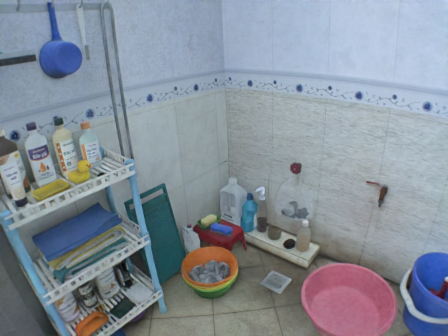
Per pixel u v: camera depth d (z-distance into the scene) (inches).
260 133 64.47
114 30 40.90
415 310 40.38
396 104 43.62
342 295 52.85
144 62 48.03
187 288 57.65
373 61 43.60
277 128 61.09
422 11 35.92
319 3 45.57
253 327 48.33
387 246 53.07
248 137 67.10
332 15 45.00
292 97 56.16
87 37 38.96
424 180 44.44
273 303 53.10
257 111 62.87
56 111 38.38
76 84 39.73
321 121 53.95
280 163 63.79
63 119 39.52
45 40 34.42
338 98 50.08
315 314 49.55
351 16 43.03
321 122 54.02
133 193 40.66
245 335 46.87
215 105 65.13
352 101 48.56
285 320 49.23
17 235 28.43
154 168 55.77
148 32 46.91
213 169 70.06
